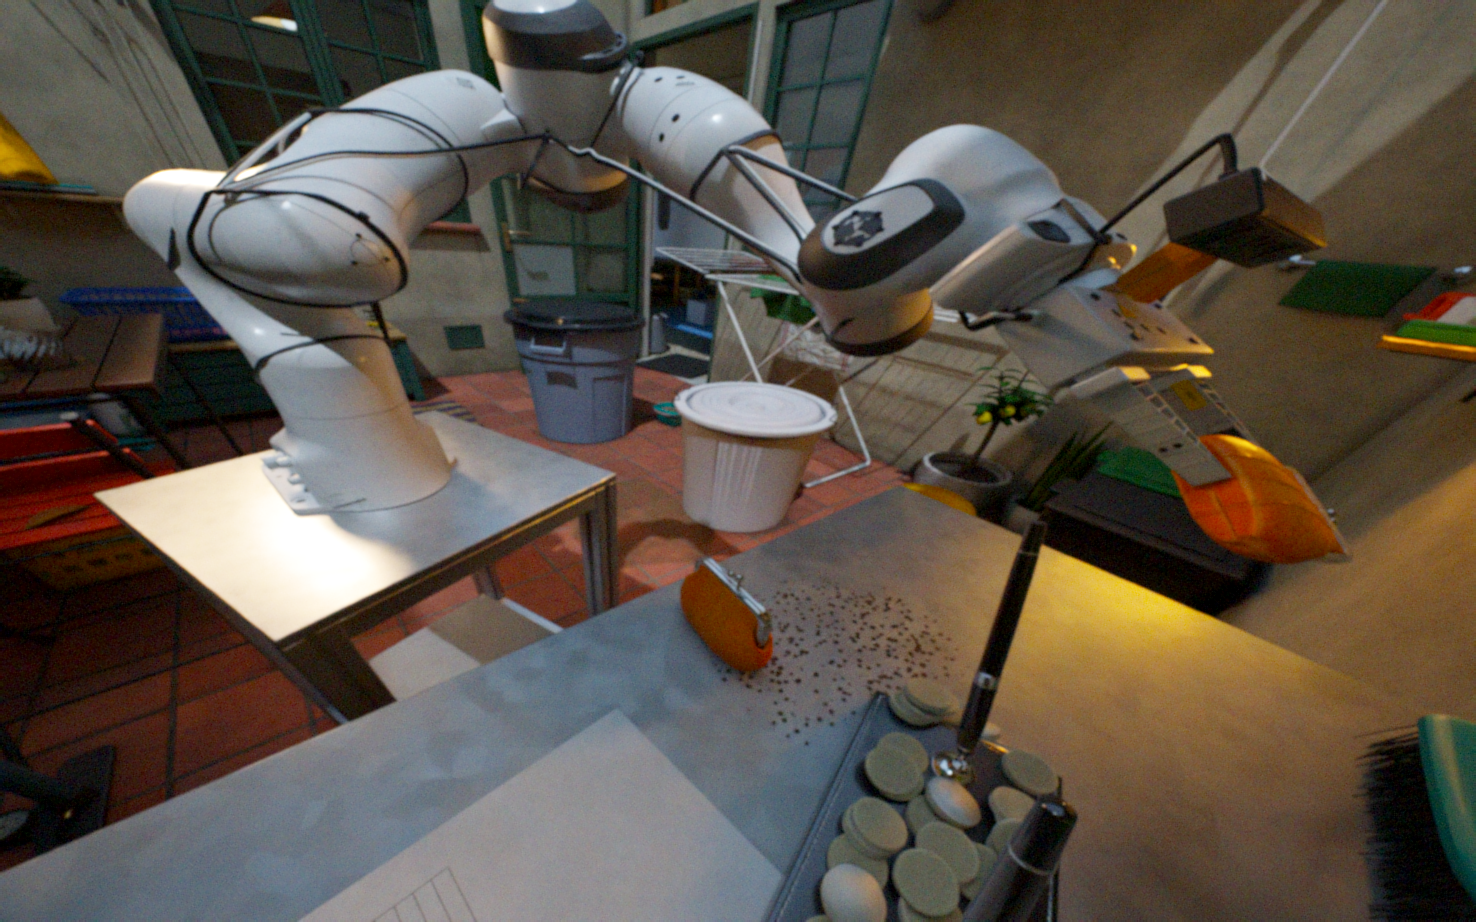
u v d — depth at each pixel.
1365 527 0.780
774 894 0.210
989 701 0.234
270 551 0.455
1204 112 1.179
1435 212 1.007
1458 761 0.248
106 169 1.746
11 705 0.931
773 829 0.237
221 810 0.227
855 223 0.326
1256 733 0.308
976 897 0.114
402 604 0.453
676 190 0.457
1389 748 0.295
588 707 0.289
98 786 0.809
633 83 0.434
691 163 0.418
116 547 1.208
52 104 1.605
